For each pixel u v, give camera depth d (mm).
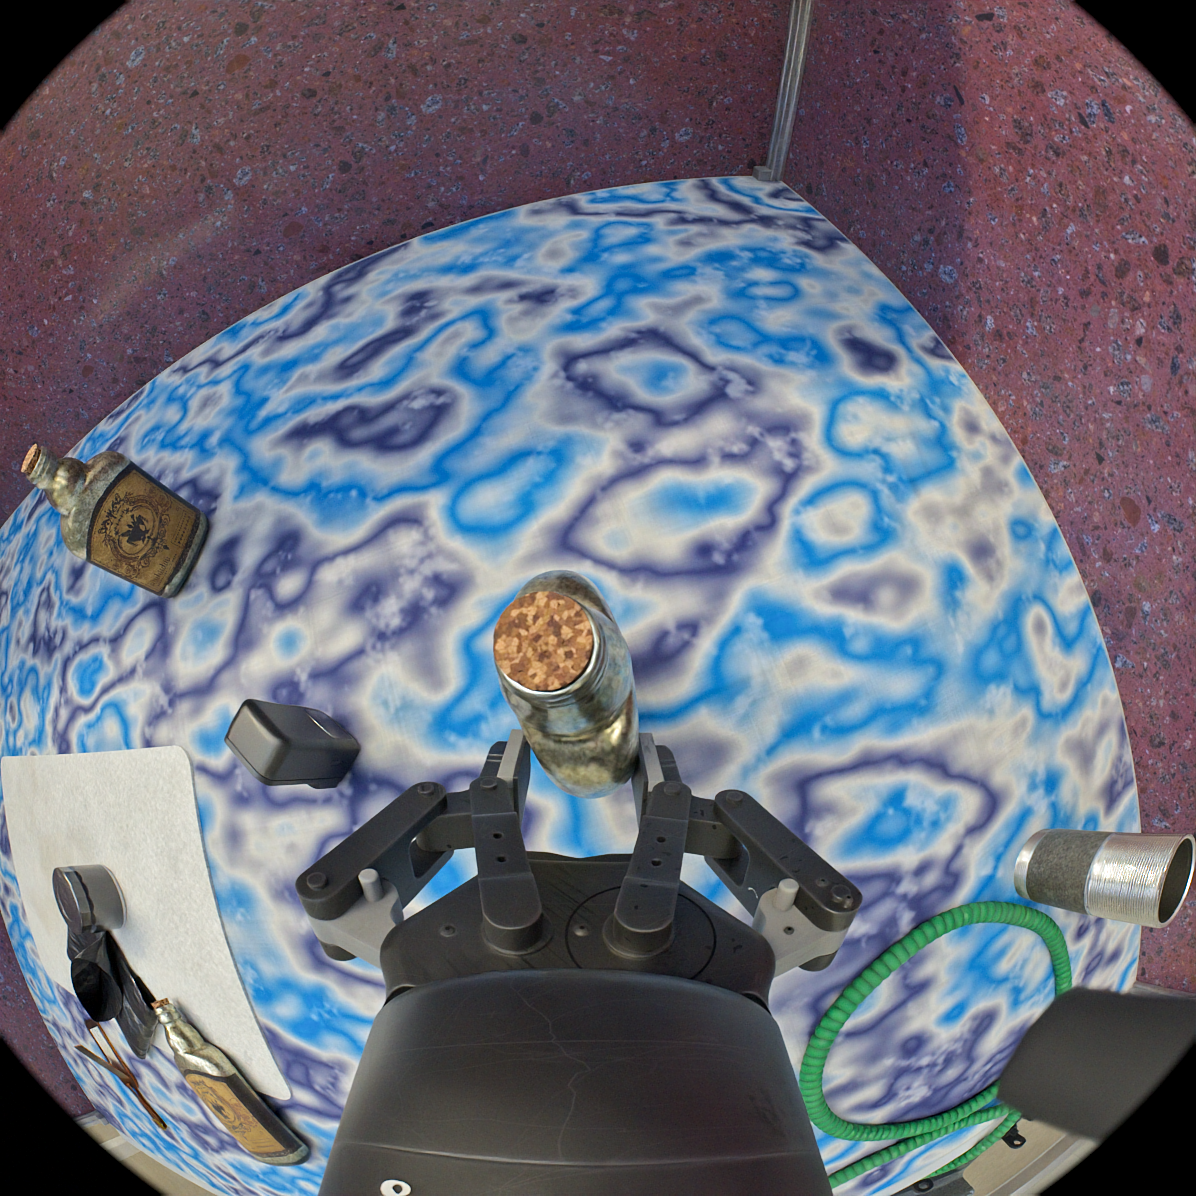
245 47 146
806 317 391
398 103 293
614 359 377
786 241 433
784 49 294
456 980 52
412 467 353
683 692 294
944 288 346
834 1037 197
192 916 239
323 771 250
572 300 404
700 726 287
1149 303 137
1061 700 269
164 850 257
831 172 396
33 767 272
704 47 296
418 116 316
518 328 395
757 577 314
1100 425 234
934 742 272
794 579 313
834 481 335
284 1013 220
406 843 112
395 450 360
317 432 373
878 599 305
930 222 314
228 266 374
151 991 203
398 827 113
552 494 340
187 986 214
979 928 222
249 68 172
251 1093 167
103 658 316
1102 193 122
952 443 344
